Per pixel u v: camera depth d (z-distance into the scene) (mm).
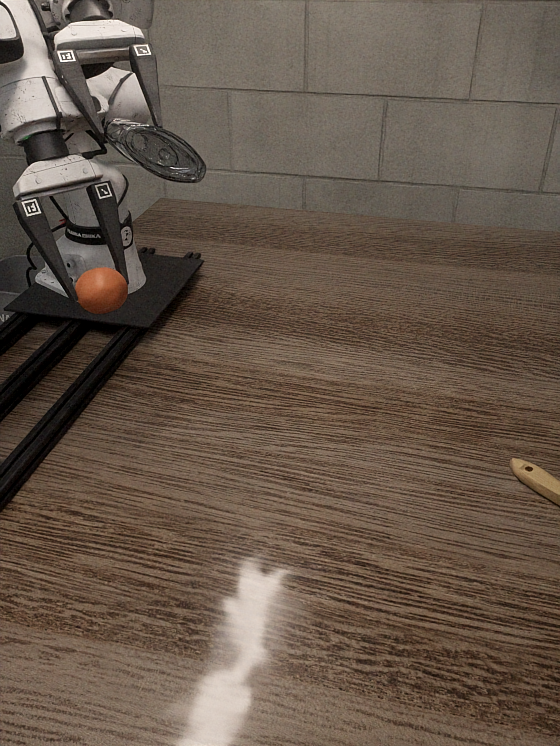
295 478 916
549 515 858
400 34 1730
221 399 1068
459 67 1741
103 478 917
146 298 1279
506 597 754
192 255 1471
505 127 1794
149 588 766
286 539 826
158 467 935
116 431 1002
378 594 758
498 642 707
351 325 1264
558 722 637
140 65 804
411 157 1893
